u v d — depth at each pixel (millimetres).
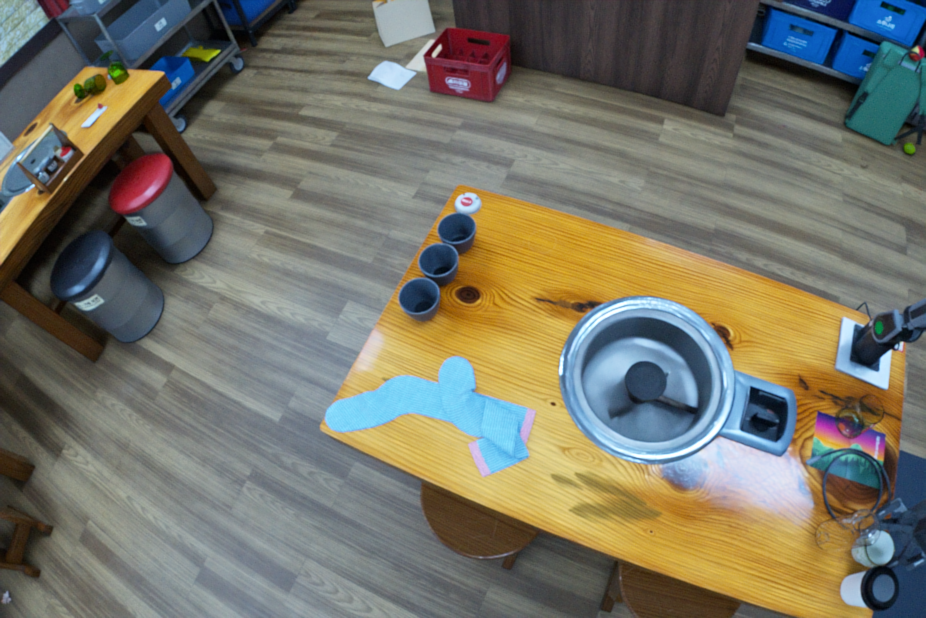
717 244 2034
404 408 1068
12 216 1557
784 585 828
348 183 2374
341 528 1652
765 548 866
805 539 861
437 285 1203
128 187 1918
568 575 1522
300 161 2487
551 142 2377
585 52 2416
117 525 1697
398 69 2738
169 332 2086
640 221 2119
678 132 2352
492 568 1555
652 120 2402
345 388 1104
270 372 1949
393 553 1602
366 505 1683
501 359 1103
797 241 2008
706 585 851
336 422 1065
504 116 2491
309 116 2655
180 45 2944
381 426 1058
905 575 1352
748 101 2435
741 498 916
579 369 1080
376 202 2298
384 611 1515
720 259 1999
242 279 2175
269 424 1849
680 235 2069
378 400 1073
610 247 1210
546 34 2415
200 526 1682
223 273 2203
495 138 2420
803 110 2386
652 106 2451
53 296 2278
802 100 2424
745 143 2291
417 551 1599
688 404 1112
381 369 1118
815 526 869
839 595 800
